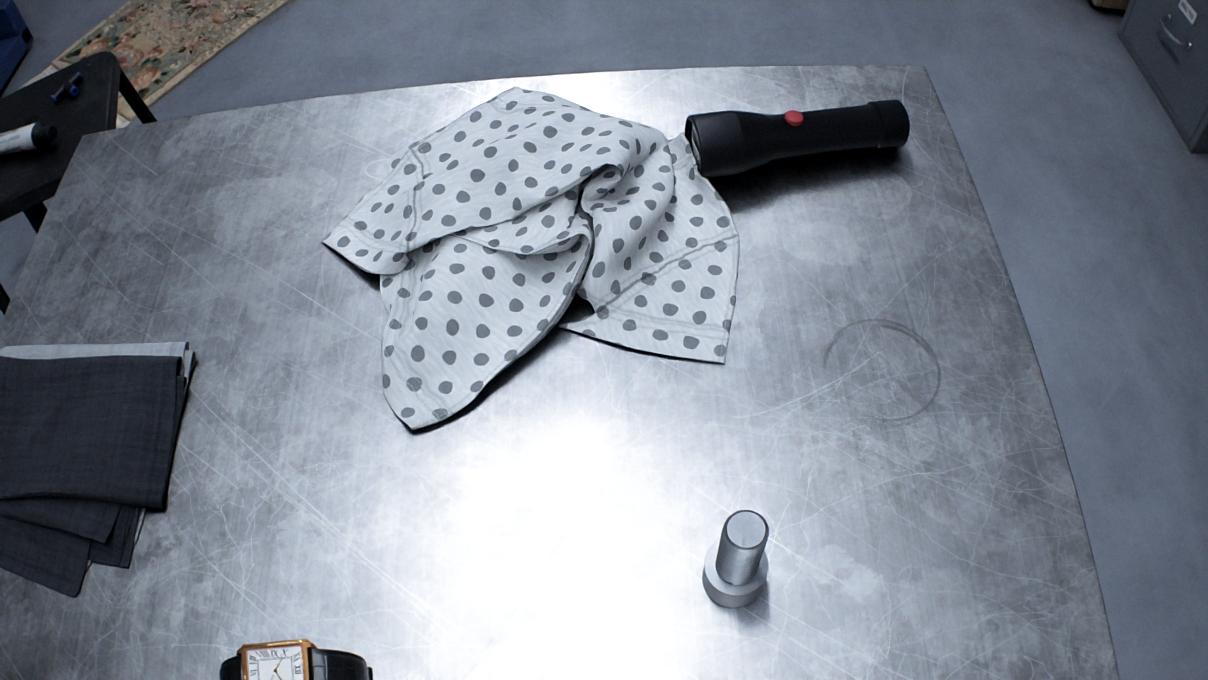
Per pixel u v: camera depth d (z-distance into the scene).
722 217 0.531
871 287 0.504
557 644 0.396
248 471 0.454
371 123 0.608
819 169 0.560
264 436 0.467
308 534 0.432
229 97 2.000
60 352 0.490
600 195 0.522
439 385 0.474
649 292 0.506
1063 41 1.992
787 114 0.539
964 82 1.894
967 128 1.804
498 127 0.562
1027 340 0.477
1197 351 1.449
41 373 0.469
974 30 2.012
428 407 0.467
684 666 0.387
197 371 0.494
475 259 0.502
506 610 0.407
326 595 0.413
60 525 0.420
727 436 0.454
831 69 0.618
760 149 0.535
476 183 0.525
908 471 0.436
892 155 0.565
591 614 0.404
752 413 0.461
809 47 1.975
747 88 0.608
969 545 0.411
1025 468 0.432
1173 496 1.290
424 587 0.415
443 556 0.424
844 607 0.398
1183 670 1.119
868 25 2.023
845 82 0.609
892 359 0.475
